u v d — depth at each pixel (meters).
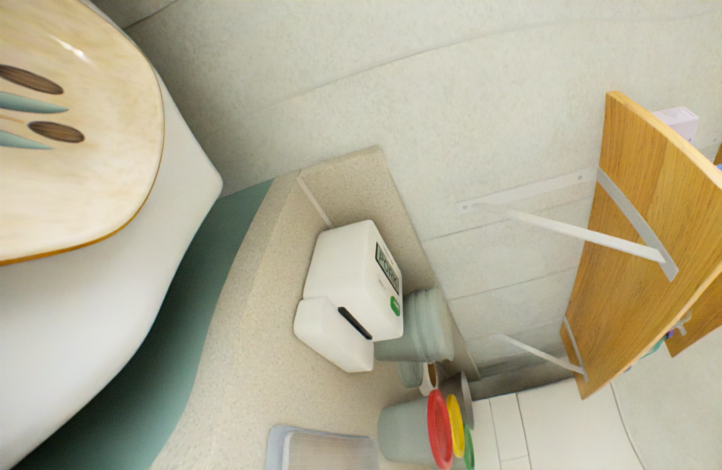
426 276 0.448
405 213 0.358
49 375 0.079
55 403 0.079
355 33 0.229
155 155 0.120
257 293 0.196
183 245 0.154
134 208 0.101
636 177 0.268
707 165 0.160
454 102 0.283
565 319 0.653
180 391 0.130
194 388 0.131
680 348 0.511
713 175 0.152
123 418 0.125
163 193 0.142
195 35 0.196
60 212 0.079
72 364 0.082
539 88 0.277
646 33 0.228
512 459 0.556
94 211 0.086
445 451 0.306
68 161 0.087
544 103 0.289
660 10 0.208
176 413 0.119
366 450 0.221
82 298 0.086
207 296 0.197
